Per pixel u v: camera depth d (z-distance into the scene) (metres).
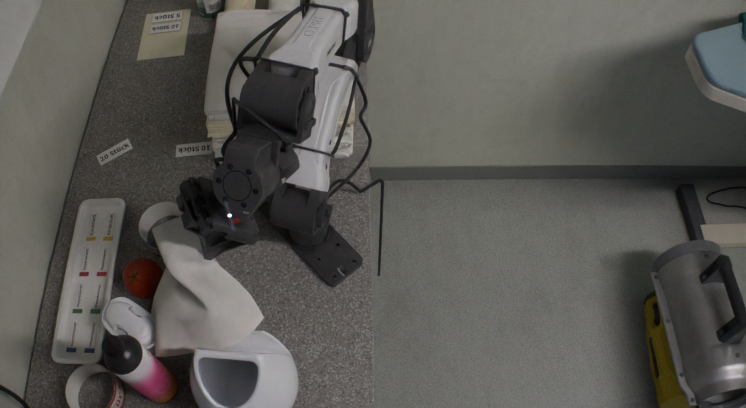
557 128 1.900
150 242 0.991
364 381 0.878
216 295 0.798
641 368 1.790
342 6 0.774
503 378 1.783
